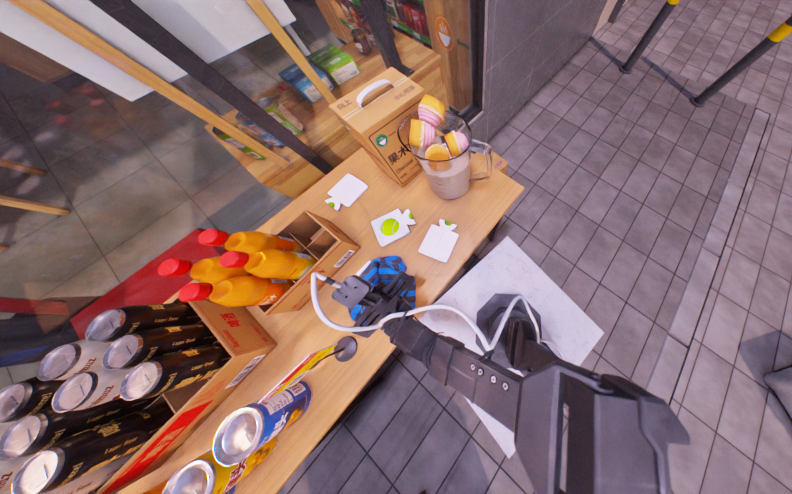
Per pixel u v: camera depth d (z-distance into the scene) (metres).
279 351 0.470
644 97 1.847
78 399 0.301
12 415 0.294
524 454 0.155
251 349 0.423
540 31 1.227
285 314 0.498
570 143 1.641
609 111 1.777
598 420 0.135
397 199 0.616
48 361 0.319
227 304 0.357
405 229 0.573
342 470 0.930
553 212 1.417
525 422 0.163
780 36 1.320
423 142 0.414
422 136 0.405
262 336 0.465
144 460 0.357
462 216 0.599
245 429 0.340
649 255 1.317
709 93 1.717
